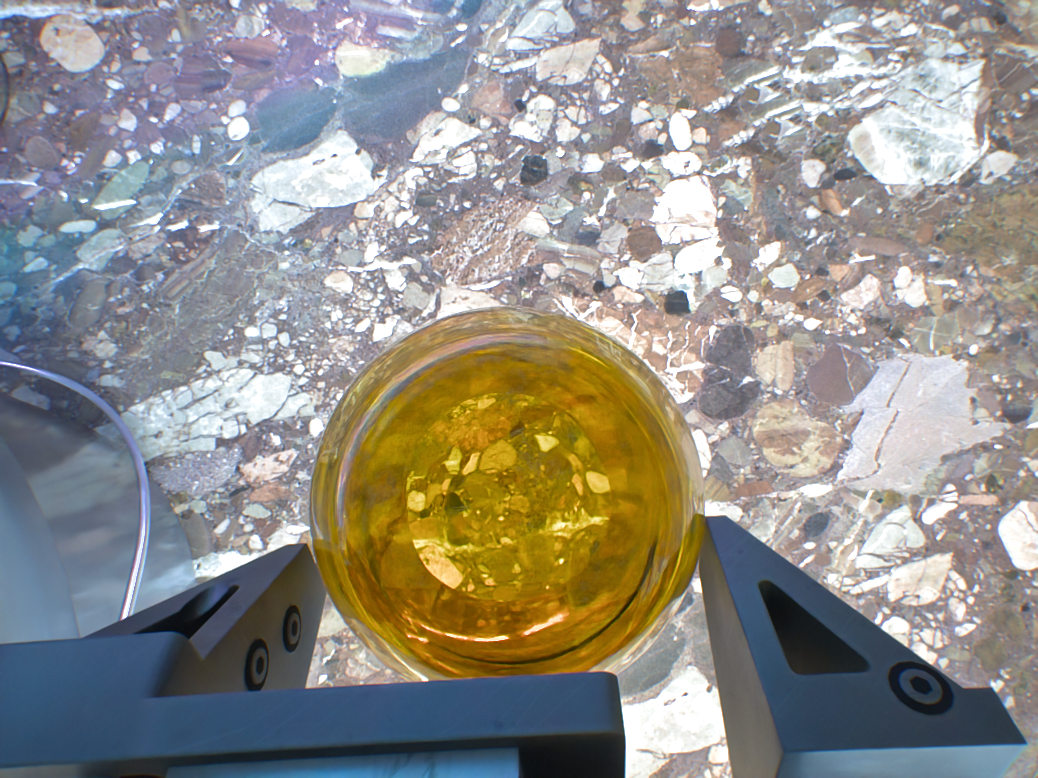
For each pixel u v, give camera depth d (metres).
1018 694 0.443
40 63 0.441
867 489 0.449
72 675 0.084
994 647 0.445
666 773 0.426
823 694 0.099
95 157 0.438
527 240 0.450
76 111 0.440
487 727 0.074
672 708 0.430
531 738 0.074
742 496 0.444
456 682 0.079
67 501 0.267
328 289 0.440
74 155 0.438
